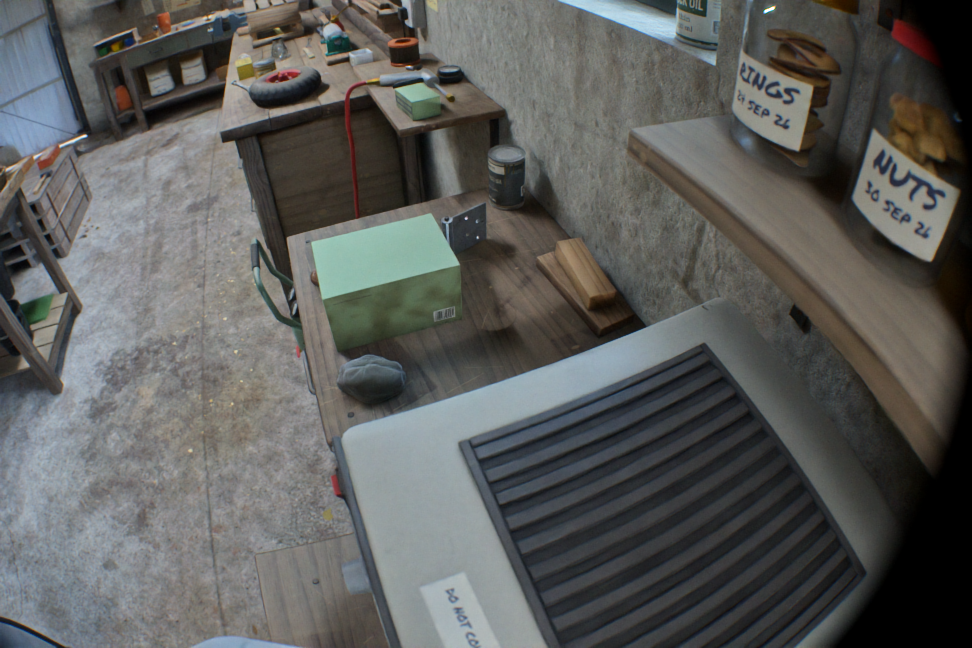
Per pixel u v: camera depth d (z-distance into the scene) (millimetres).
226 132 1520
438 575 283
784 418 323
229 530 1383
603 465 329
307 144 1734
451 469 344
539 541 289
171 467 1568
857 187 209
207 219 2794
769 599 216
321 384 723
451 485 334
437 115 1060
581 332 747
